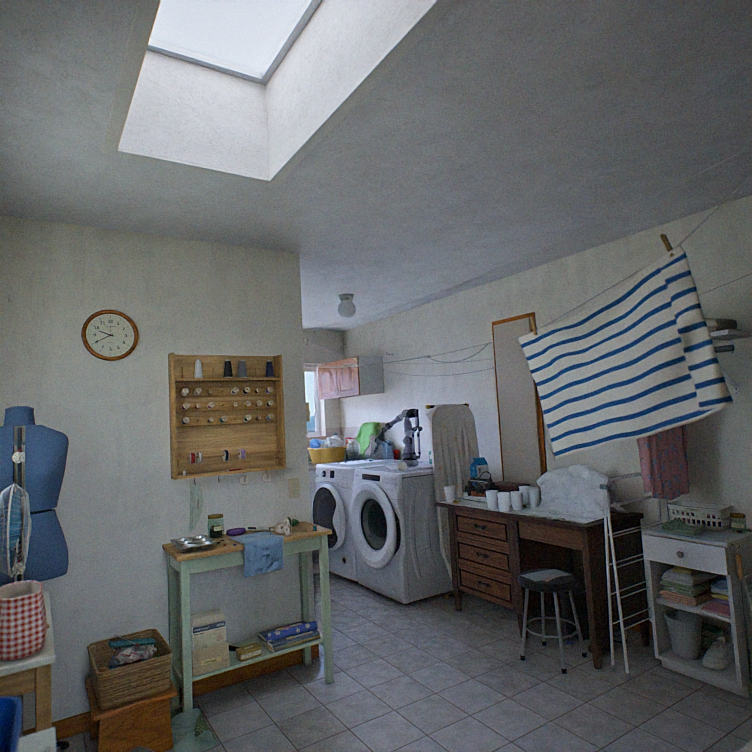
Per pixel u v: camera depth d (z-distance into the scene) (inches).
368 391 218.32
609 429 64.69
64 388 102.19
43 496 87.57
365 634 135.99
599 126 78.94
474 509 141.16
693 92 71.47
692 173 97.01
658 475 106.80
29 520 74.05
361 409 238.36
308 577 124.98
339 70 69.60
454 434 167.26
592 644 112.31
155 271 113.16
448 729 93.33
